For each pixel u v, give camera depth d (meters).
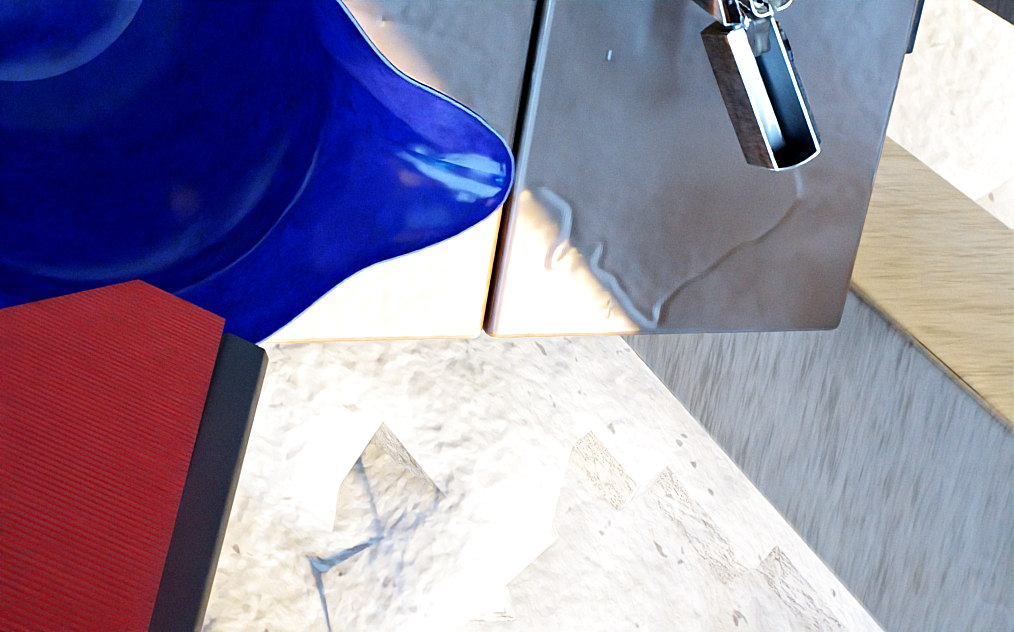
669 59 0.583
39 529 0.057
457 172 0.435
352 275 0.431
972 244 0.725
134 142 0.510
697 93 0.591
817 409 0.697
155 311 0.077
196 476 0.070
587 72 0.576
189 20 0.513
